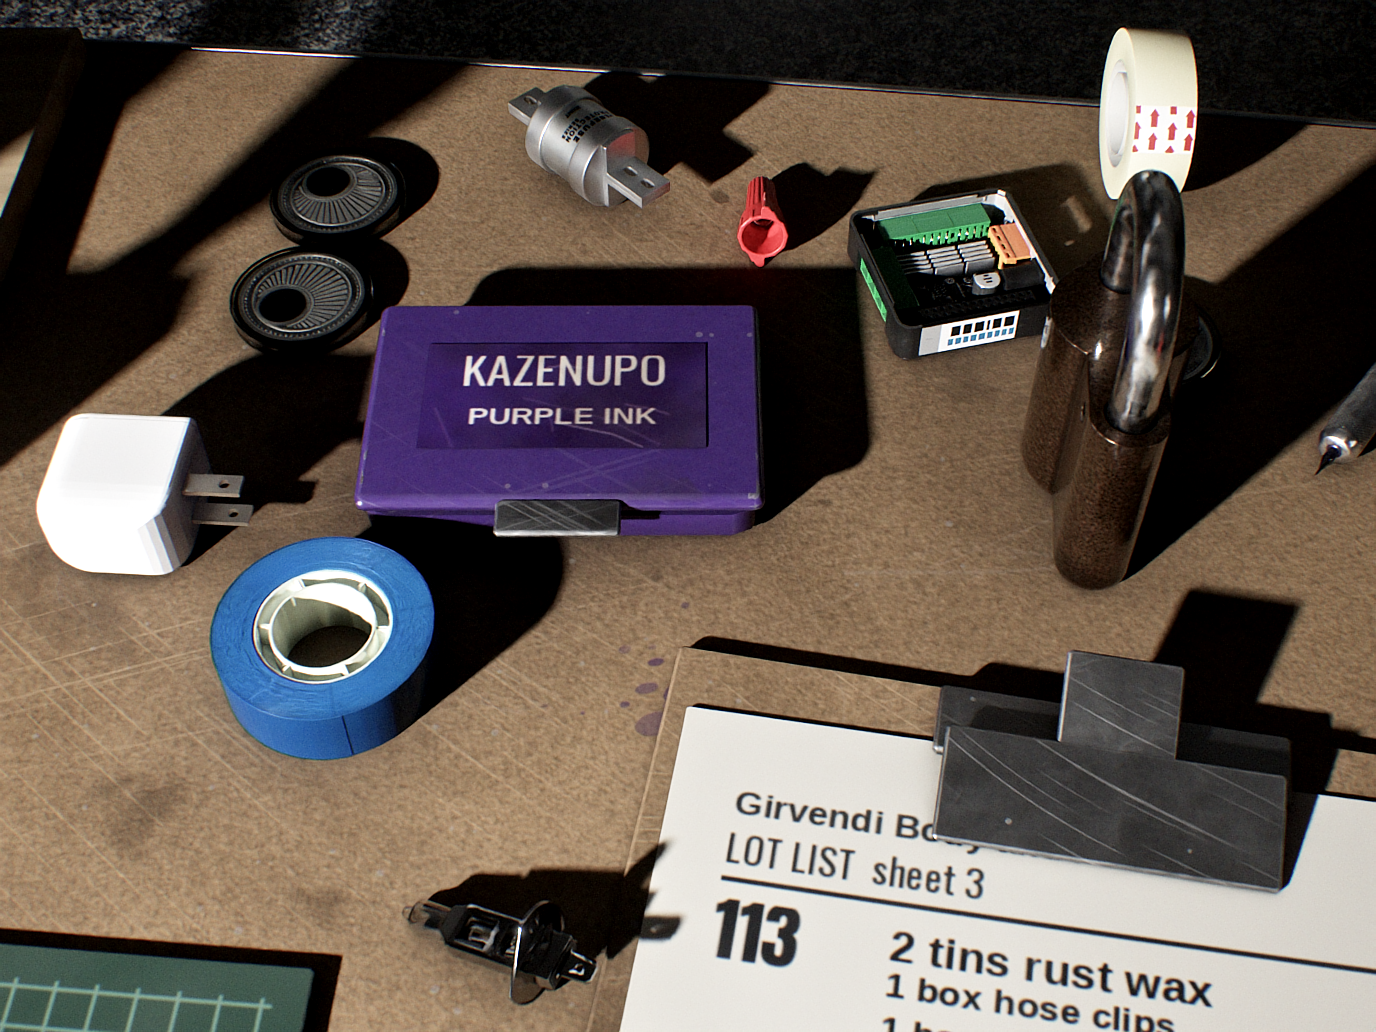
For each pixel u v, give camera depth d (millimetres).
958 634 484
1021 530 506
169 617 487
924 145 612
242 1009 412
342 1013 415
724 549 502
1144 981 415
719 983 415
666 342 525
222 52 645
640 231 584
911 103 626
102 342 552
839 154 608
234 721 466
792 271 572
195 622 486
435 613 488
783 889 430
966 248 567
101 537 477
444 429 503
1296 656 479
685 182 599
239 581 471
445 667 477
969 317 539
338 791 453
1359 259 577
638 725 466
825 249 579
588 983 421
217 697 471
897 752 454
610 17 1910
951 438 528
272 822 447
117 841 444
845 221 587
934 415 534
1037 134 616
